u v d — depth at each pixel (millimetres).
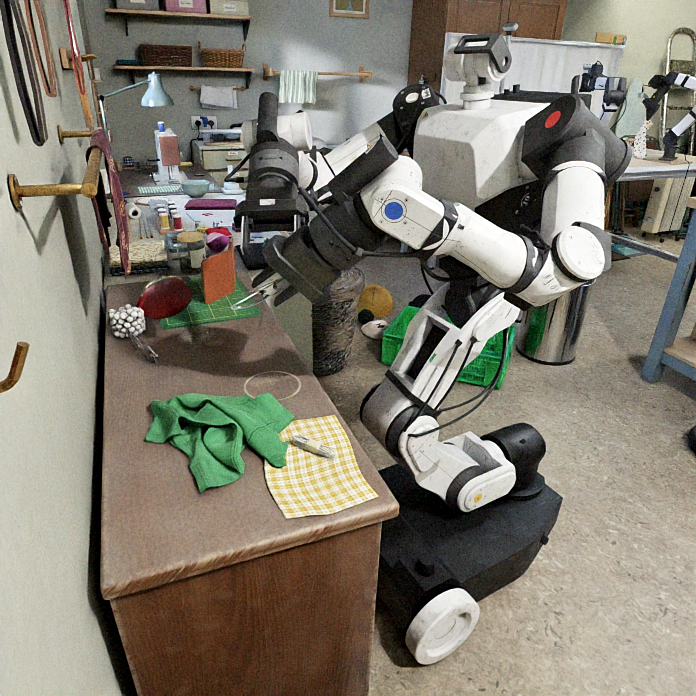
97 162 682
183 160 3744
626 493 1851
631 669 1291
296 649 761
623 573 1548
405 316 2850
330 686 840
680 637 1369
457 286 1189
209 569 609
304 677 801
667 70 4825
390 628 1378
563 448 2070
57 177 896
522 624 1396
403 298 3416
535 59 3588
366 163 660
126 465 739
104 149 809
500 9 3603
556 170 813
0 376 404
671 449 2079
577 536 1671
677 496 1842
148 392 907
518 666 1294
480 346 1193
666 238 4914
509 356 2627
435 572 1287
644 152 3213
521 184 979
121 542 618
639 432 2176
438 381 1144
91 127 1347
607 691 1243
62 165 989
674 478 1926
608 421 2242
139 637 632
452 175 1012
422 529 1464
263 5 3502
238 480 718
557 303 2523
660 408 2340
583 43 3645
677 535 1682
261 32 3569
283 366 999
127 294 1296
